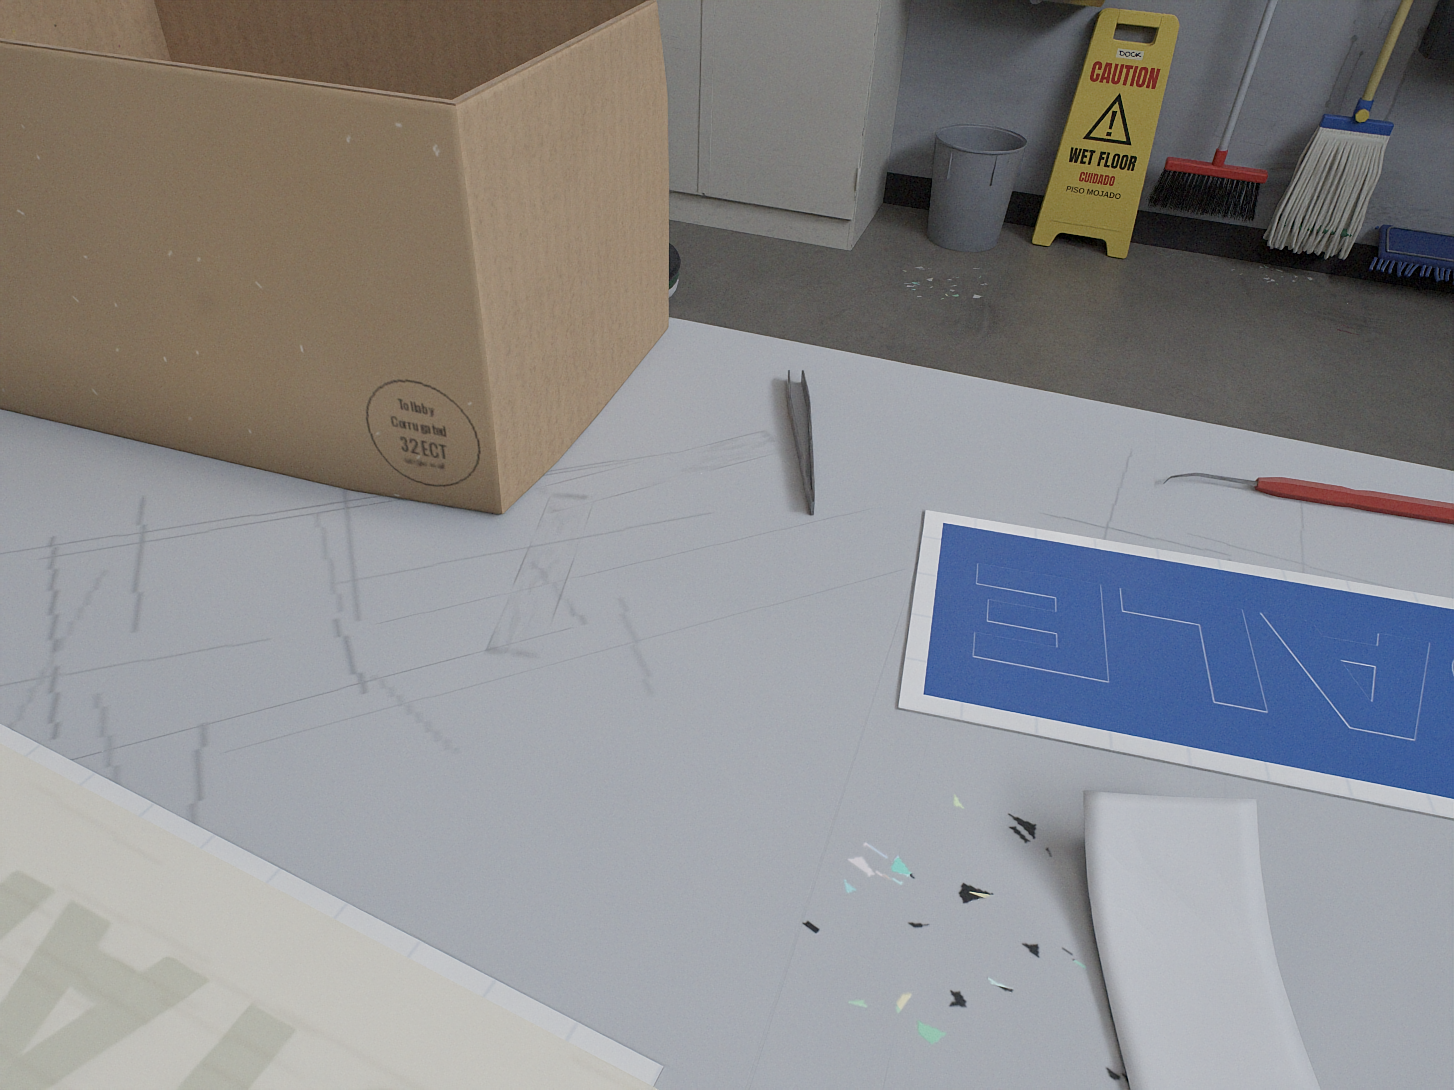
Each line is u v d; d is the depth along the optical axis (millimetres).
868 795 325
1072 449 492
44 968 267
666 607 392
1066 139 2913
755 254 2928
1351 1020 273
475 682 357
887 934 288
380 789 320
